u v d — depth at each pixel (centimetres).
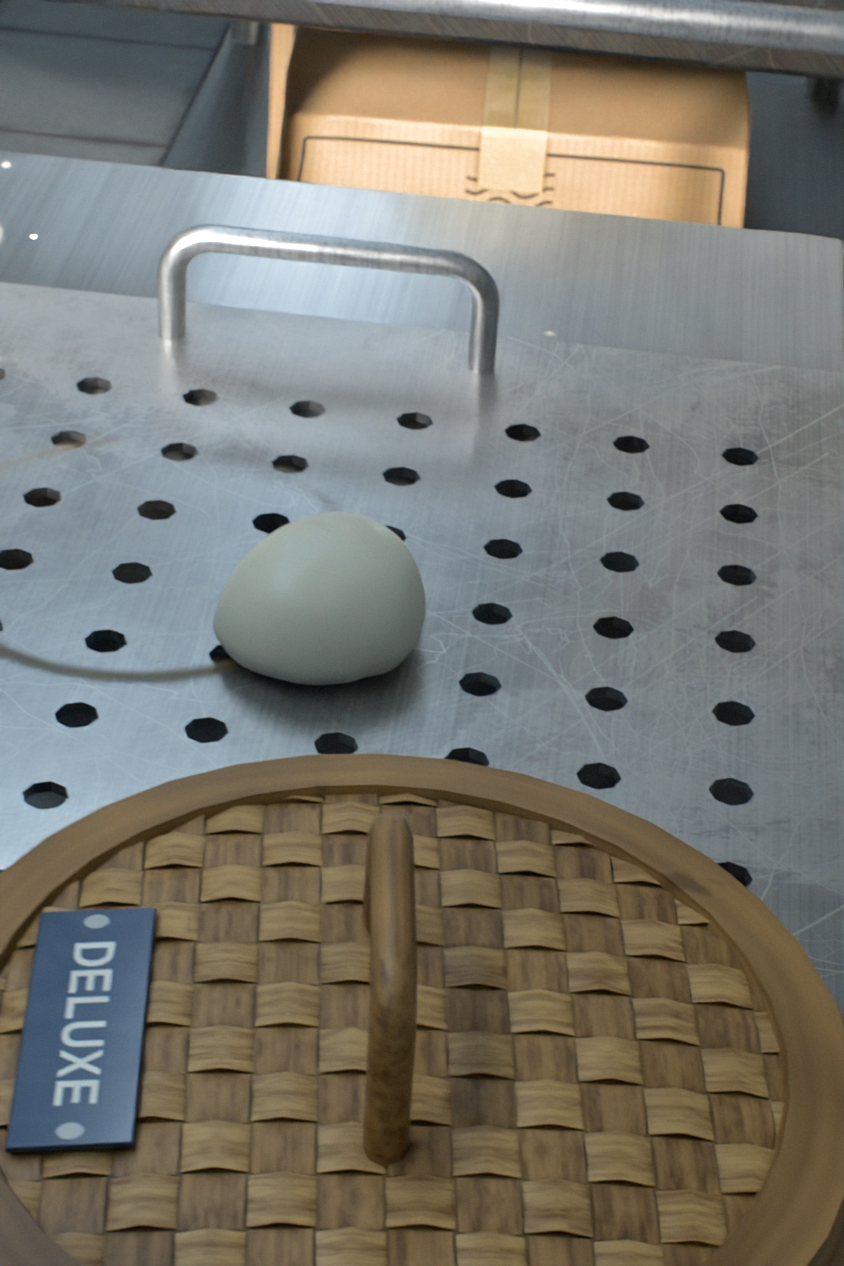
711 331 76.0
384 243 70.2
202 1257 33.6
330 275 77.5
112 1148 35.2
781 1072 37.3
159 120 294.2
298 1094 36.0
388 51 194.1
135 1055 36.3
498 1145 35.4
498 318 71.1
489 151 183.9
